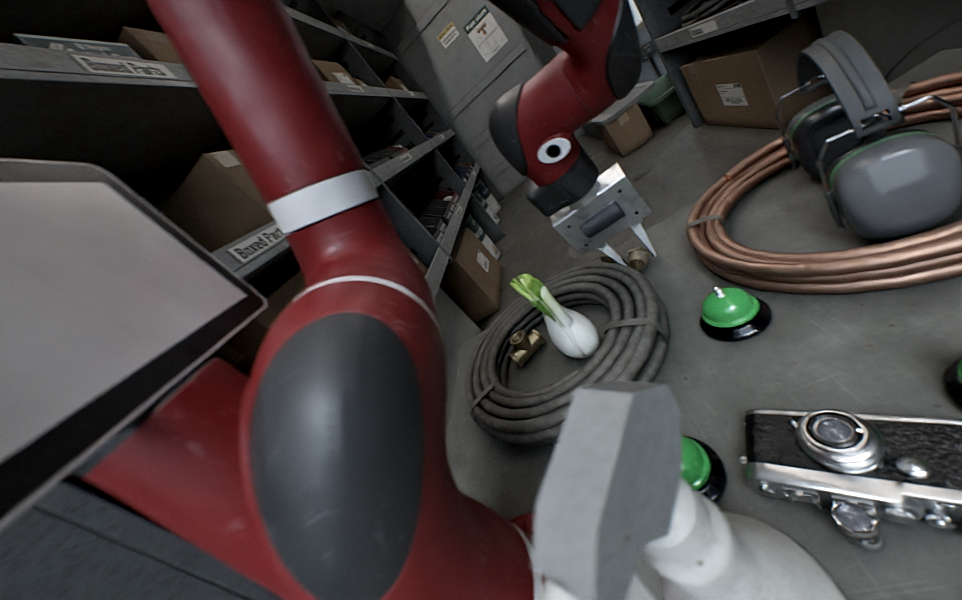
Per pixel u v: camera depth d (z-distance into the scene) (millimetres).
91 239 212
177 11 260
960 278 311
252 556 194
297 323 201
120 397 164
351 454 161
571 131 427
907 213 336
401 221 1166
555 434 444
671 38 1209
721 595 147
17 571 241
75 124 526
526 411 485
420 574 184
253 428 178
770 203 534
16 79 415
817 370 333
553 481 128
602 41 314
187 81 649
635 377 439
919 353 293
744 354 392
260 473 169
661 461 134
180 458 175
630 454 123
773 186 557
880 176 335
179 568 304
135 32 692
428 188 2088
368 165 1177
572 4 279
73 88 478
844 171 357
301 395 167
